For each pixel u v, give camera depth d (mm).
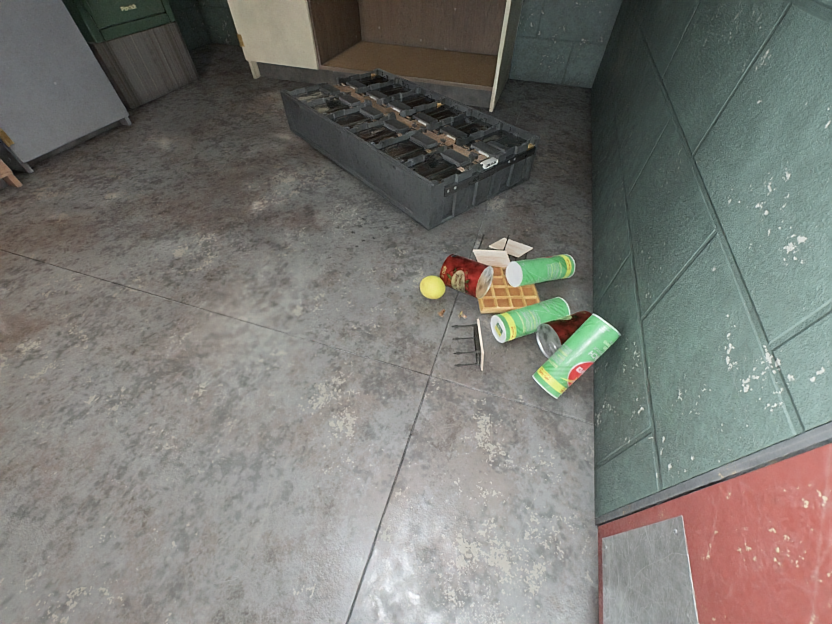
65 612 502
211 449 653
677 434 430
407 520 584
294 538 565
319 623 499
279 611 507
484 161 1081
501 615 508
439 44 2026
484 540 568
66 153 1378
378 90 1507
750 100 457
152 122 1577
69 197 1181
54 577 528
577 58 1887
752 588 284
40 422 681
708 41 627
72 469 627
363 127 1254
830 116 327
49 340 805
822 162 323
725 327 394
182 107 1694
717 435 365
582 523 586
